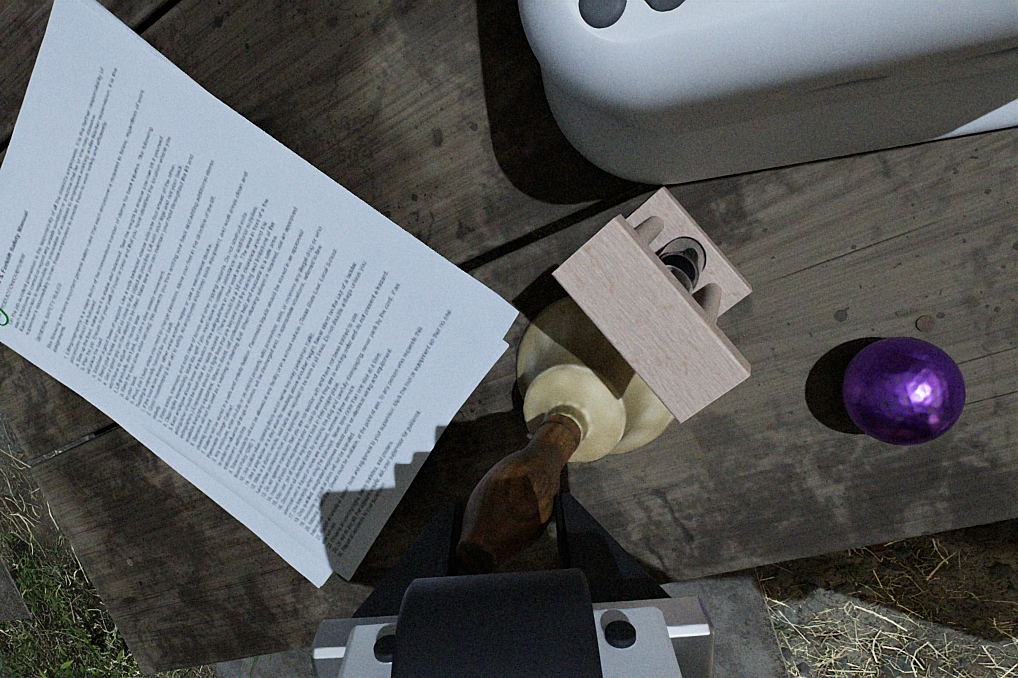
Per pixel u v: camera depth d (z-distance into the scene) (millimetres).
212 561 472
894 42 156
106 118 378
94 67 372
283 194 354
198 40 360
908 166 264
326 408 383
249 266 373
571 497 216
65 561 1922
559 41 177
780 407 307
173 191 376
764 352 303
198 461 426
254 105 359
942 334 276
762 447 315
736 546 333
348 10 327
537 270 330
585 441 280
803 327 294
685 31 163
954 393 248
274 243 364
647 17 165
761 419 312
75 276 409
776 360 302
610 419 278
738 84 173
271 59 348
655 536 347
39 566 1975
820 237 282
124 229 392
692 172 285
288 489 410
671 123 224
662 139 281
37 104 392
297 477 405
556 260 325
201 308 391
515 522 199
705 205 295
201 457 424
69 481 504
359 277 352
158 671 531
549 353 305
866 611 1148
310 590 445
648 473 339
